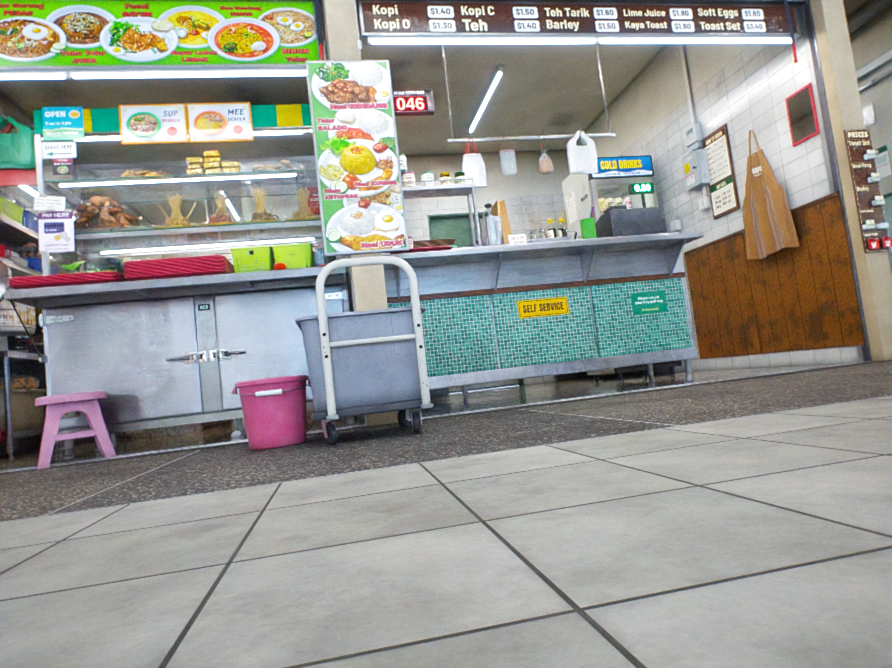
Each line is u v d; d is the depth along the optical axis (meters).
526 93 5.502
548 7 3.255
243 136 3.195
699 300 4.805
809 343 3.732
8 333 3.618
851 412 1.325
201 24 2.895
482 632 0.414
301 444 2.165
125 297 2.921
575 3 3.276
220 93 4.880
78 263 3.076
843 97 3.367
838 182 3.453
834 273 3.496
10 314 3.594
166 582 0.622
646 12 3.366
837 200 3.427
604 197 5.583
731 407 1.729
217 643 0.447
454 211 6.721
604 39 3.301
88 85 4.541
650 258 3.506
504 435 1.677
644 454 1.081
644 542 0.572
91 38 2.794
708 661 0.341
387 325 2.084
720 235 4.479
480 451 1.389
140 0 2.849
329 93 2.796
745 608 0.404
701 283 4.758
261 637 0.449
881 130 4.604
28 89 4.502
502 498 0.845
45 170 5.114
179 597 0.567
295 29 2.980
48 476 2.045
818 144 3.525
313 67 2.795
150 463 2.096
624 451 1.142
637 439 1.287
